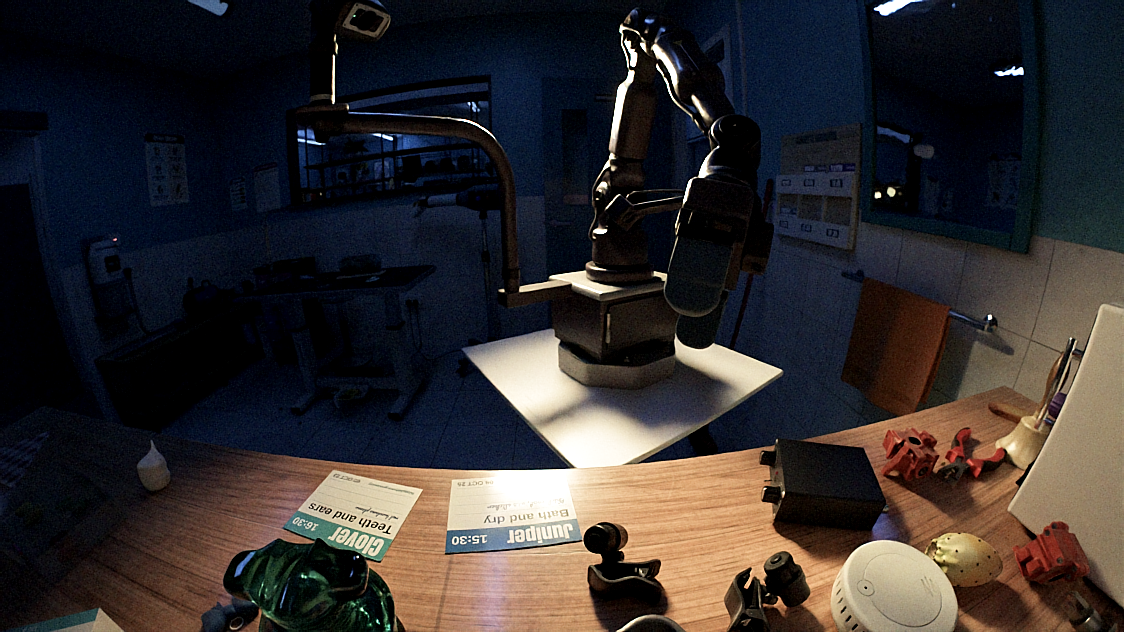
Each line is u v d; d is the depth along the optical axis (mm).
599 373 642
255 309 2904
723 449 1684
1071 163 252
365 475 363
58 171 984
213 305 2414
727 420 1809
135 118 1482
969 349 518
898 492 277
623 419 552
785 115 1141
